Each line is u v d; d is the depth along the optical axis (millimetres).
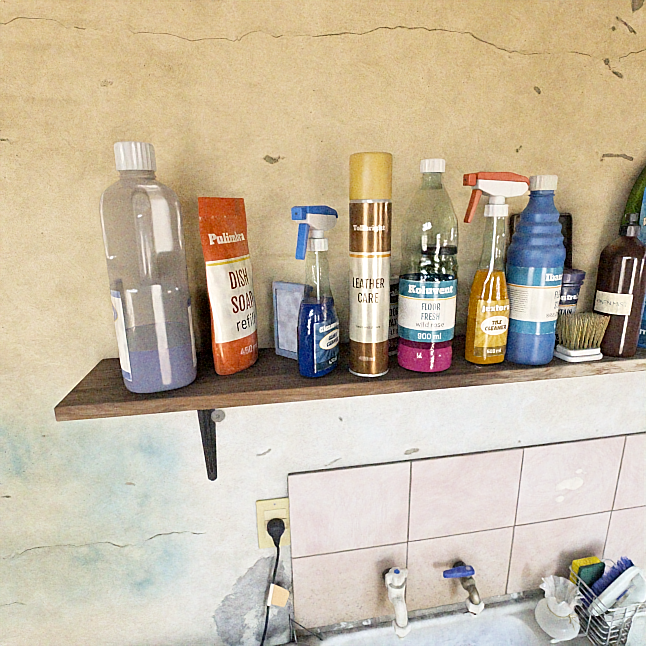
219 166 708
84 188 683
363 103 720
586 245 854
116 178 687
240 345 670
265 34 671
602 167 818
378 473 894
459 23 713
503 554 1008
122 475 815
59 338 734
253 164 716
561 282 664
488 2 712
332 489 885
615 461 993
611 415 972
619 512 1037
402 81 721
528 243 649
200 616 926
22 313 715
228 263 643
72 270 711
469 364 693
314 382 633
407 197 772
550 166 801
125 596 883
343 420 862
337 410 855
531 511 989
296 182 734
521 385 911
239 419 826
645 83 791
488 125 763
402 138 745
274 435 846
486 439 931
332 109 715
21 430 763
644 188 804
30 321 720
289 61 686
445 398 888
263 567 920
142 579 879
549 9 730
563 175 809
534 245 643
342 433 869
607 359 703
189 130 688
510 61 741
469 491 944
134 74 655
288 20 671
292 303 710
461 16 710
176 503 848
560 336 715
